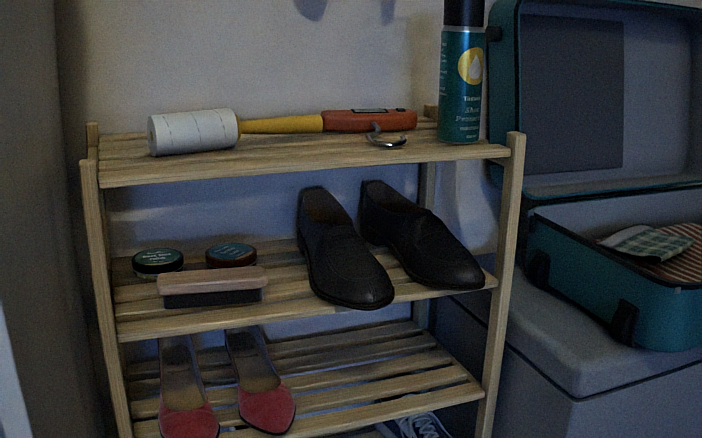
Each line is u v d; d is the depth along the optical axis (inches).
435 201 45.61
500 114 42.29
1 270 13.97
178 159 29.63
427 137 36.15
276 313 31.32
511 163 33.36
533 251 40.35
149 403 35.91
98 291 27.42
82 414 27.68
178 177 27.50
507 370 37.86
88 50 34.48
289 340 44.87
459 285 33.23
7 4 17.02
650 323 31.10
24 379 14.95
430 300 48.12
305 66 39.34
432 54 42.08
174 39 36.05
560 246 37.69
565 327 35.03
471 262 34.16
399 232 37.62
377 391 37.96
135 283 34.95
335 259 33.49
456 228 46.96
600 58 45.75
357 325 46.49
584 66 45.33
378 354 42.28
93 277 27.17
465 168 45.67
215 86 37.76
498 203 47.64
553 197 42.48
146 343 41.12
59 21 33.39
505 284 35.43
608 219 44.27
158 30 35.56
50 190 26.39
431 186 43.10
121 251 38.72
